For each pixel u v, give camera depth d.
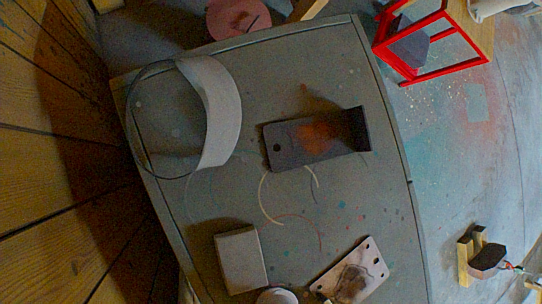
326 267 0.468
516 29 2.129
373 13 1.538
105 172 0.692
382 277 0.500
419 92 1.647
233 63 0.413
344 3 1.480
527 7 1.520
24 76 0.355
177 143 0.396
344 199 0.472
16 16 0.338
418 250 0.529
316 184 0.456
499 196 1.983
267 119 0.430
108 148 0.801
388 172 0.496
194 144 0.403
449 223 1.774
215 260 0.417
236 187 0.422
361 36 0.476
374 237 0.493
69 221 0.392
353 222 0.479
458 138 1.772
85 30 0.882
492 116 1.917
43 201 0.331
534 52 2.273
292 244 0.449
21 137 0.314
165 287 0.811
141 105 0.379
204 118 0.405
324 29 0.452
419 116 1.650
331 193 0.464
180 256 0.402
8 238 0.222
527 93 2.160
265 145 0.428
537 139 2.244
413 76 1.448
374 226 0.492
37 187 0.326
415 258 0.527
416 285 0.534
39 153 0.360
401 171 0.505
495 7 0.778
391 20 1.401
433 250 1.738
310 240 0.457
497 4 0.759
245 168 0.424
